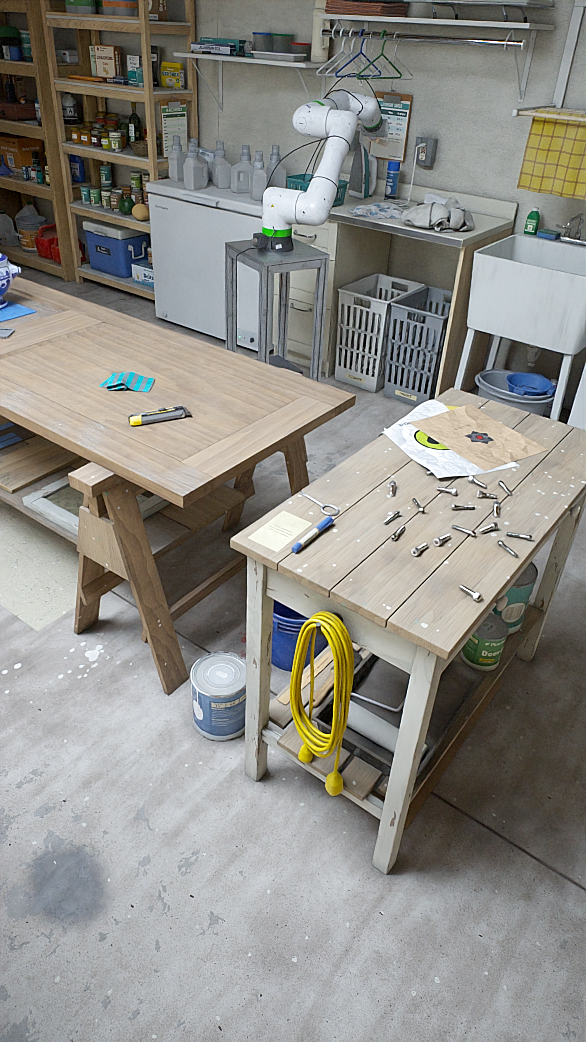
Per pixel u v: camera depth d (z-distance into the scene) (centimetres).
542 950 158.1
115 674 218.5
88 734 199.9
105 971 150.7
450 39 316.0
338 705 143.2
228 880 167.8
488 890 168.6
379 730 171.0
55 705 207.8
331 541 145.6
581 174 300.5
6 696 209.7
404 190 386.3
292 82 402.0
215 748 198.0
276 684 218.1
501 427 190.9
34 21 440.5
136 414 198.3
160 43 444.1
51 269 535.9
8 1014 143.5
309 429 204.5
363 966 153.8
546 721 211.0
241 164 401.7
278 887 167.0
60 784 186.6
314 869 170.9
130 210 472.8
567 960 156.6
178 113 434.3
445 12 339.0
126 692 212.9
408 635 125.5
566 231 339.8
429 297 390.9
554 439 186.9
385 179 393.7
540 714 213.0
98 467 184.3
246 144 438.3
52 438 193.5
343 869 171.2
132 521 191.3
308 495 159.4
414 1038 143.2
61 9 451.1
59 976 149.5
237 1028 143.3
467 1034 144.2
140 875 167.9
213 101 439.2
